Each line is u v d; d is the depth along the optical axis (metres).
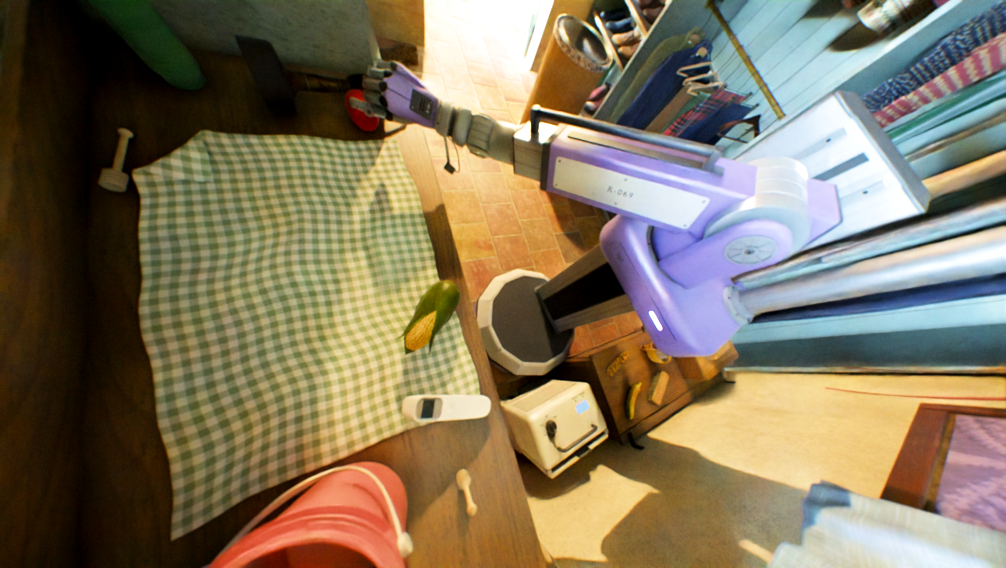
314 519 0.197
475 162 1.700
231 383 0.328
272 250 0.388
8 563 0.211
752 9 1.399
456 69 1.898
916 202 0.331
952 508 0.418
